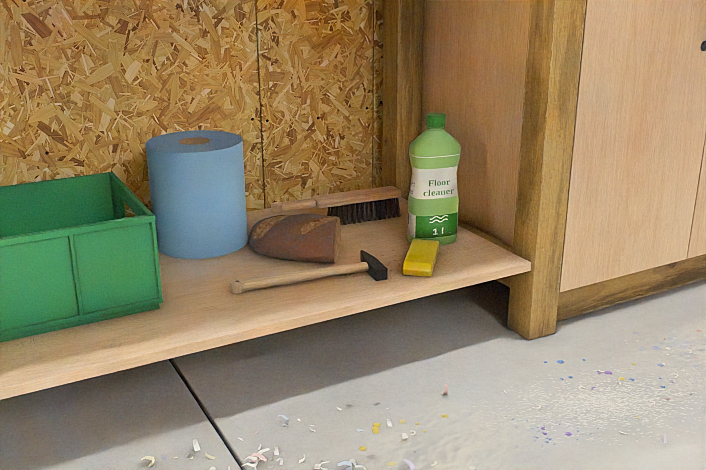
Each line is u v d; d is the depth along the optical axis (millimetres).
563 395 1409
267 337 1619
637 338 1608
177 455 1250
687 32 1549
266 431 1310
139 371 1494
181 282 1464
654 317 1697
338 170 1988
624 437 1290
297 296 1405
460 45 1748
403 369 1497
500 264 1538
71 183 1505
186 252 1568
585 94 1470
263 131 1858
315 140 1931
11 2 1525
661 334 1624
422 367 1503
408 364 1514
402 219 1788
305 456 1246
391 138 1938
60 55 1596
